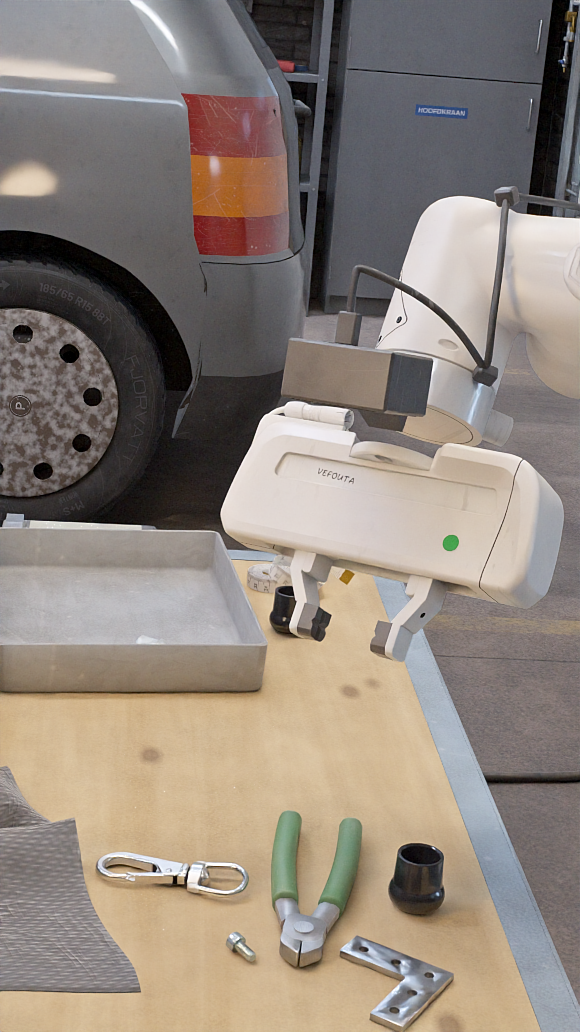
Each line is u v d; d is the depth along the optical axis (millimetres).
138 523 3825
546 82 6567
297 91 6504
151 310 3748
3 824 984
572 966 2202
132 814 1037
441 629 3338
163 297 3471
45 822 997
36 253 3544
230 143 3424
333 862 978
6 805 988
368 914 947
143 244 3436
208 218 3438
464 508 905
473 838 1041
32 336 3543
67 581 1409
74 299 3484
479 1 6145
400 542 913
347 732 1176
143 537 1443
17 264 3464
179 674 1210
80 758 1104
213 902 945
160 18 3402
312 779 1102
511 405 5248
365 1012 855
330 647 1325
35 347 3501
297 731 1171
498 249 924
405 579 938
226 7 3541
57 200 3400
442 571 896
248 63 3495
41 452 3572
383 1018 844
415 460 919
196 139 3408
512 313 932
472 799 1091
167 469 4262
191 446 4488
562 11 6488
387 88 6216
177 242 3441
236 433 3656
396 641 906
